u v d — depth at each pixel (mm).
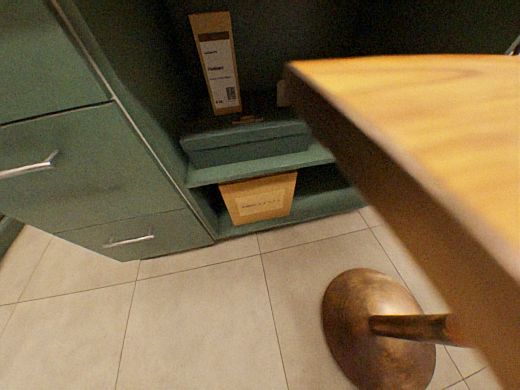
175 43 569
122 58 245
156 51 386
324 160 476
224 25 438
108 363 538
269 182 553
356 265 728
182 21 570
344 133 91
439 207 51
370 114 83
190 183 433
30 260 778
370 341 550
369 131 74
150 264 760
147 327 608
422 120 79
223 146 422
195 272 734
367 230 831
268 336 585
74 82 204
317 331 588
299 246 794
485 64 153
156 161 344
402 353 524
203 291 685
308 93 120
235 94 589
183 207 468
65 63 187
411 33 487
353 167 90
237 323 612
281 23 635
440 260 54
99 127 256
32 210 351
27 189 307
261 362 540
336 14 643
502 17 299
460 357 511
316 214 767
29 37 160
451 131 72
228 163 470
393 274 696
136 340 582
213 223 668
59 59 182
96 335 590
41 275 731
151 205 432
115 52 229
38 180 299
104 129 260
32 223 382
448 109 86
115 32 234
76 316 628
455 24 379
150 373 524
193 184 438
